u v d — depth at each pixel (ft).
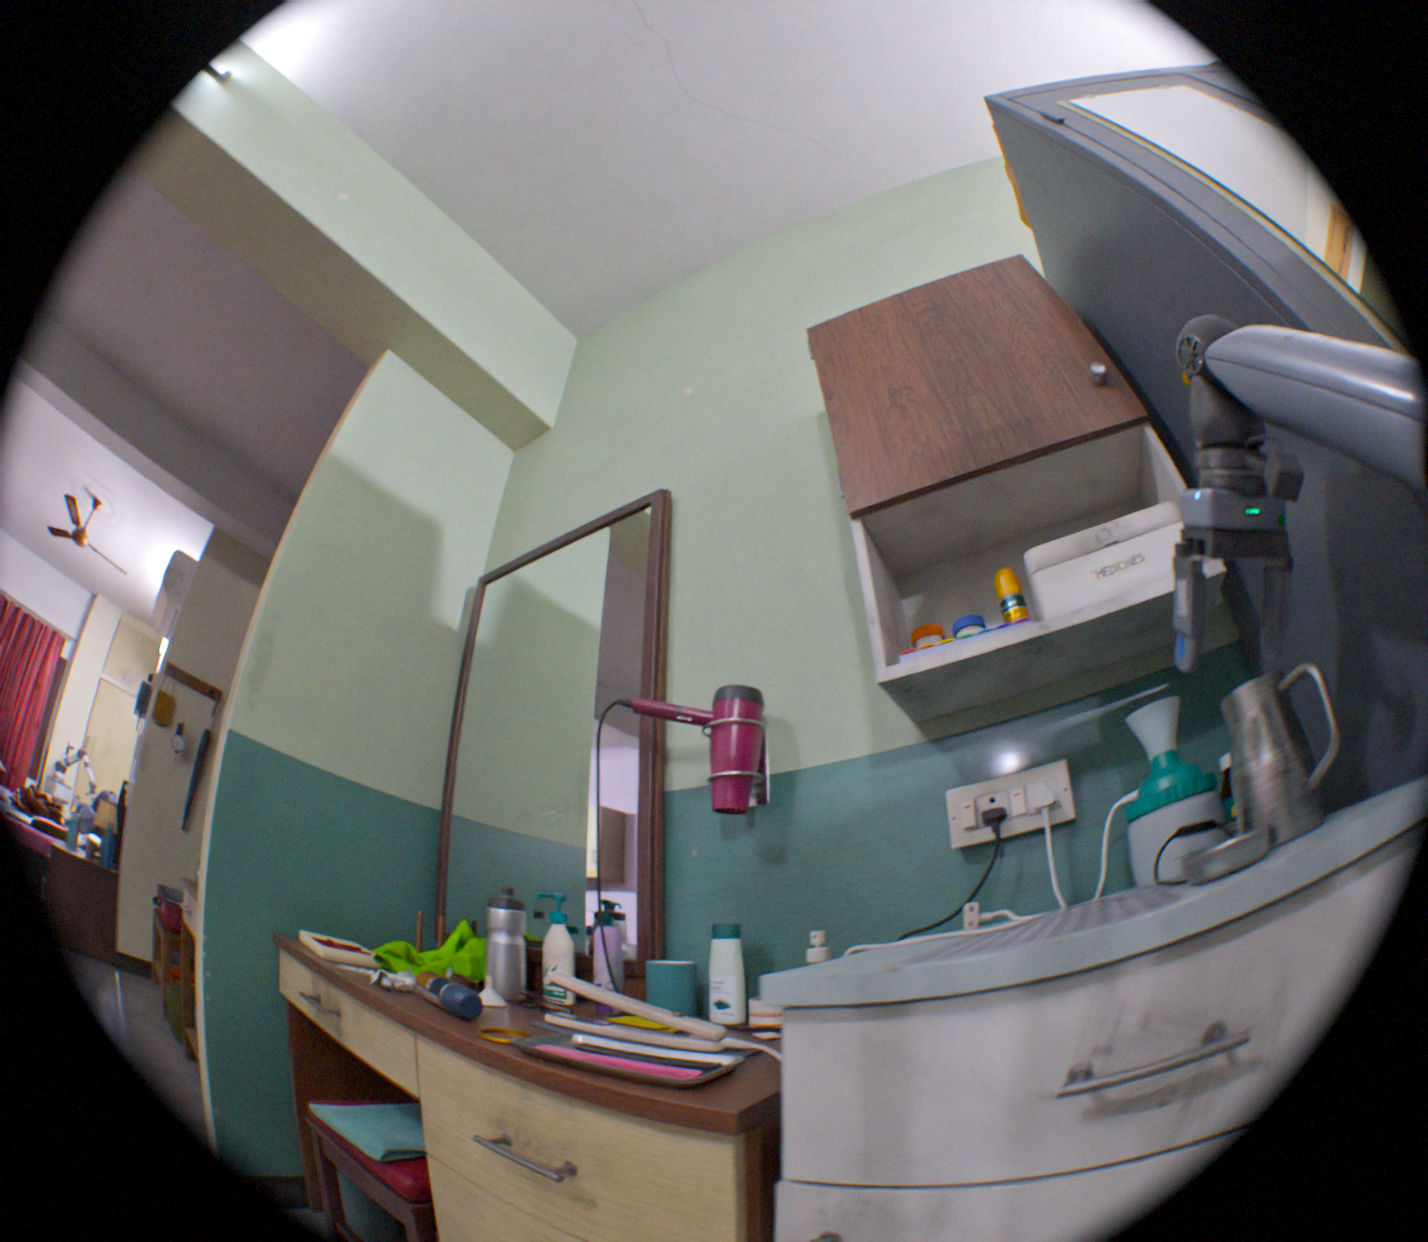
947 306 2.959
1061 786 2.138
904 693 2.437
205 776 6.805
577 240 5.821
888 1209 0.708
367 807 3.750
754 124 4.568
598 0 3.081
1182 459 2.102
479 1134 1.290
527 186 5.075
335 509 4.183
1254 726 1.051
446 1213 1.119
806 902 2.631
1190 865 0.910
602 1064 1.295
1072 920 1.154
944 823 2.463
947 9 2.962
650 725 3.448
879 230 4.842
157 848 5.400
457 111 4.011
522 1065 1.325
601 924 2.587
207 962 2.033
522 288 6.303
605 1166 1.067
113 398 5.361
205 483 7.395
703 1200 0.903
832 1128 0.908
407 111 3.830
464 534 5.524
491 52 3.438
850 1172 0.814
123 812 5.712
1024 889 2.104
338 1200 1.307
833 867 2.651
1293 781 0.879
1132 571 1.910
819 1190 0.813
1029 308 2.623
